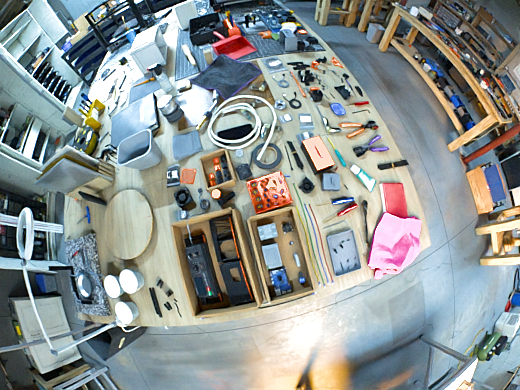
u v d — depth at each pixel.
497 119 0.671
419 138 1.542
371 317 1.173
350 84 0.805
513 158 1.077
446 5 0.964
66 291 1.271
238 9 1.094
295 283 0.597
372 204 0.653
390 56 1.908
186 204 0.680
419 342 1.032
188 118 0.782
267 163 0.710
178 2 1.616
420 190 1.408
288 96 0.789
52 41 0.933
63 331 0.985
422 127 1.578
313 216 0.654
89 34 1.208
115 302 0.590
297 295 0.540
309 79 0.794
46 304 0.939
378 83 1.739
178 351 1.157
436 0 1.140
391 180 0.673
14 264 0.571
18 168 0.791
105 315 0.545
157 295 0.601
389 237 0.609
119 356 1.103
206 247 0.605
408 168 1.466
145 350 1.146
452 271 1.180
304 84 0.807
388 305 1.185
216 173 0.700
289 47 0.856
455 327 0.990
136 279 0.560
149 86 0.872
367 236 0.613
